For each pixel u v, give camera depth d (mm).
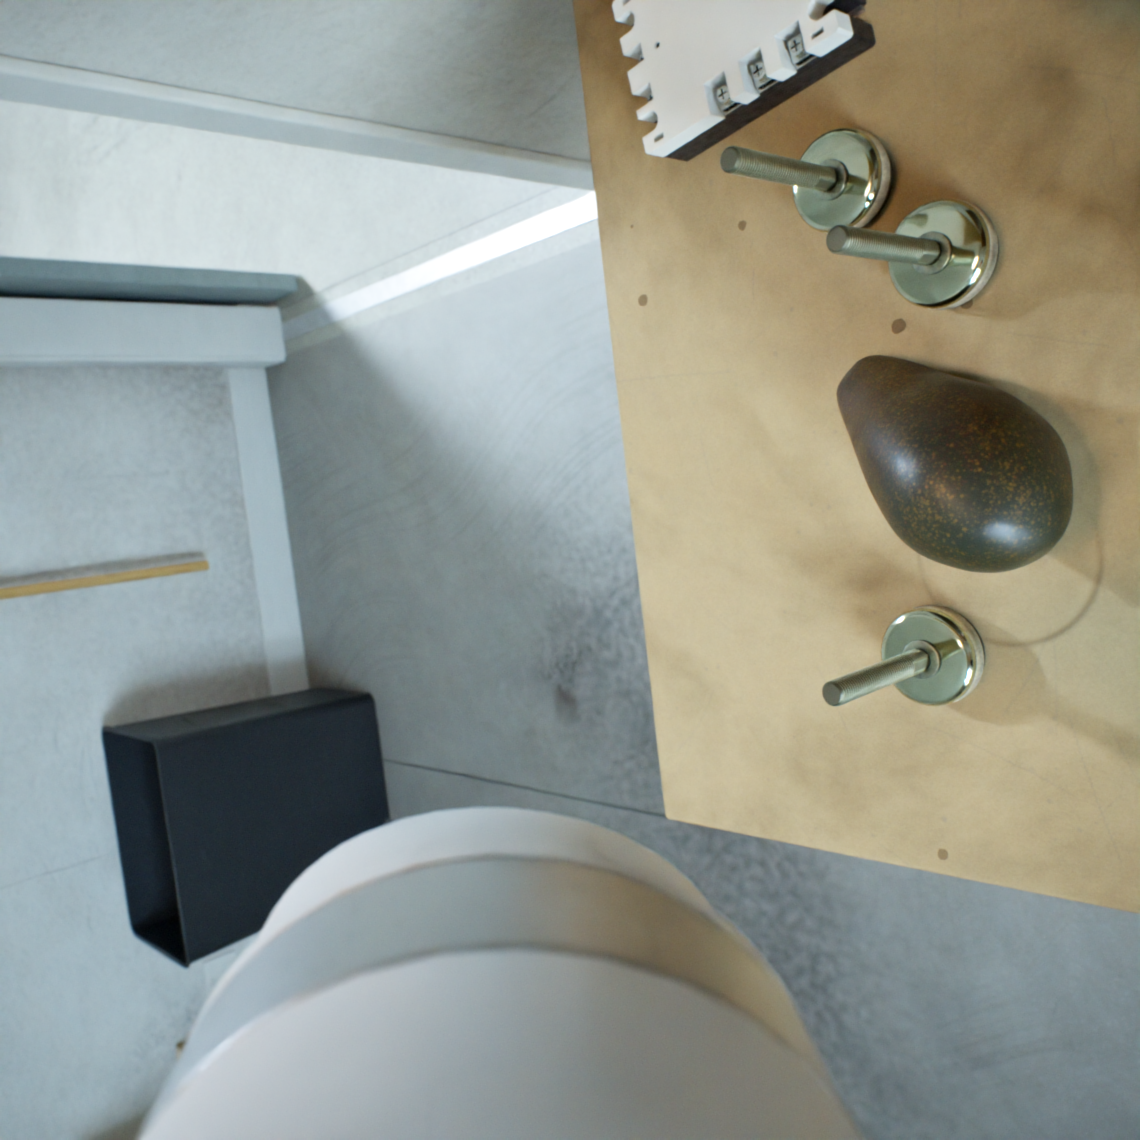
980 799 431
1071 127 371
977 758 430
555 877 108
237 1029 94
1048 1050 1217
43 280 1870
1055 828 410
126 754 2103
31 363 1955
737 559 507
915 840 456
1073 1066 1197
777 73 425
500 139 1081
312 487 2281
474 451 1850
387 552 2098
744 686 514
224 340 2190
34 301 1939
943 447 353
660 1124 72
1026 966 1223
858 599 461
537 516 1750
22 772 2004
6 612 1993
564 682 1756
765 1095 82
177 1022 2193
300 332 2227
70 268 1886
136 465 2169
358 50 835
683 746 549
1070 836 406
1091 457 381
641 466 544
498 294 1747
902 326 428
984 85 392
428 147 1039
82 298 2038
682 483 526
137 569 2102
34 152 3255
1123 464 374
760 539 495
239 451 2312
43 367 2052
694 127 459
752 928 1524
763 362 480
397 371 1989
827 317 453
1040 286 386
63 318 1973
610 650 1664
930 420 362
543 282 1664
